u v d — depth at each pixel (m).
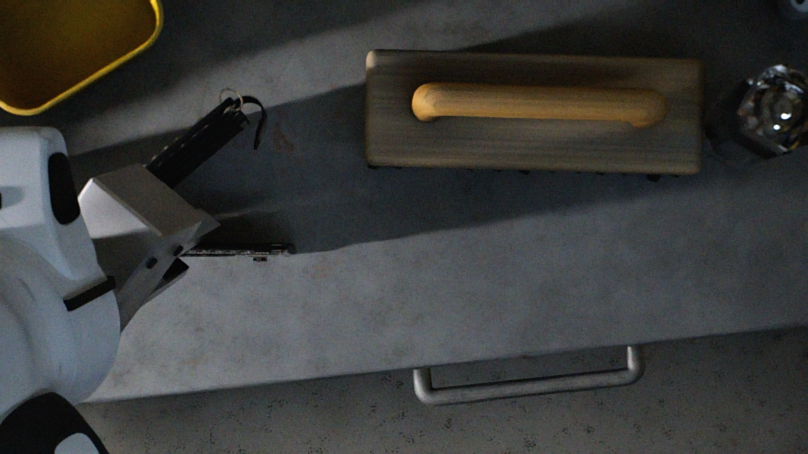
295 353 1.037
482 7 1.029
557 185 1.033
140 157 1.032
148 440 1.895
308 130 1.032
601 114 0.923
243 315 1.036
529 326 1.036
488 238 1.034
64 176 0.758
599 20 1.030
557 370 1.893
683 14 1.030
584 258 1.035
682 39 1.030
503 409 1.895
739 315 1.036
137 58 1.022
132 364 1.037
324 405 1.894
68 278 0.743
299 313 1.036
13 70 1.026
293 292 1.035
